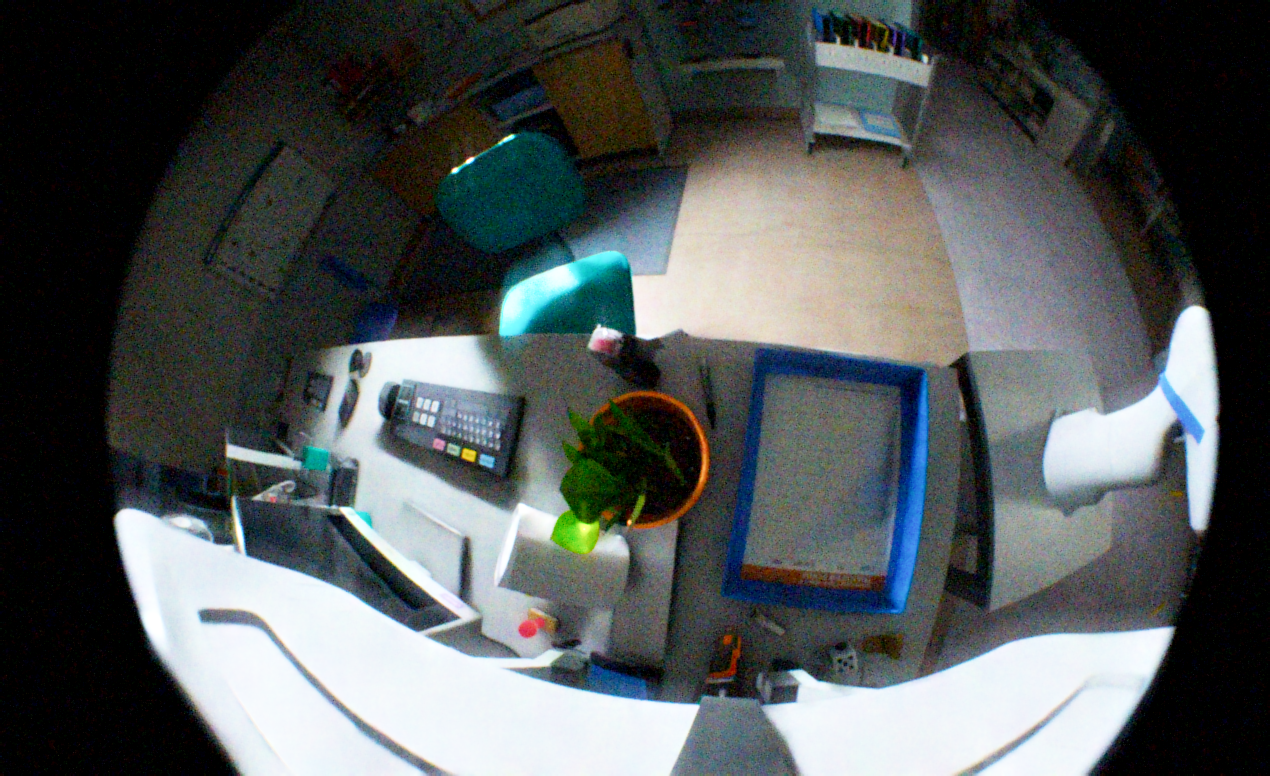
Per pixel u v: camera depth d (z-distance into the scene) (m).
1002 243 0.991
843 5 0.567
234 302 0.790
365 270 1.841
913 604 0.332
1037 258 0.902
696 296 1.358
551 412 0.546
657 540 0.426
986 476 0.330
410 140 1.340
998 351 0.341
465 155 1.593
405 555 0.560
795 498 0.411
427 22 0.615
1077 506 0.214
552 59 0.956
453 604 0.397
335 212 1.389
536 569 0.325
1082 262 0.752
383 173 1.585
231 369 0.864
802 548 0.394
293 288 1.256
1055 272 0.847
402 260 2.167
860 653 0.337
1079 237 0.757
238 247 0.682
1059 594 0.583
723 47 1.084
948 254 1.083
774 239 1.328
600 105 1.281
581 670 0.076
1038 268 0.896
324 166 1.104
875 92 1.067
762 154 1.476
